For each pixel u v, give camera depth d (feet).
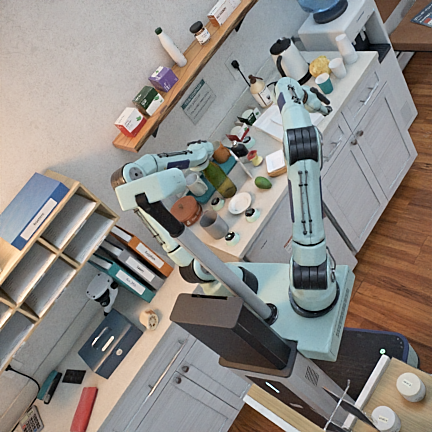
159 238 5.882
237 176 8.369
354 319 9.120
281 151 7.892
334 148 8.071
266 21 9.200
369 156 8.963
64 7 6.834
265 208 7.601
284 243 8.067
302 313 5.594
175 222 4.644
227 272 5.224
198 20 8.257
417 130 10.831
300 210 4.825
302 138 4.585
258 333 5.045
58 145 7.241
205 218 7.769
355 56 8.411
